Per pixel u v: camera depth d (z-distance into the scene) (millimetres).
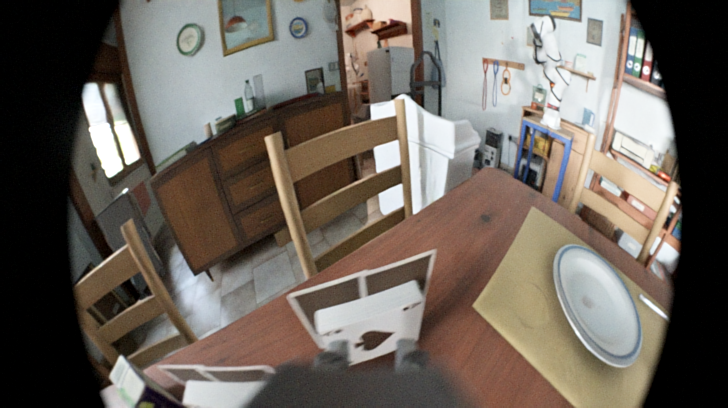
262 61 1213
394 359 169
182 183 834
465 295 210
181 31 674
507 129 1959
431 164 550
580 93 1009
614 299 121
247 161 1097
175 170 778
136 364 198
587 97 954
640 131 536
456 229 297
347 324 135
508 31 1437
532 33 789
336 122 1387
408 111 564
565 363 112
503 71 1687
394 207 812
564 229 251
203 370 78
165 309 242
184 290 1130
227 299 1107
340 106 1356
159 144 865
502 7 1348
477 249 260
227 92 1133
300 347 182
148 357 227
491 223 297
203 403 76
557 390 100
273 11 1077
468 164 569
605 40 580
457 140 470
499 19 1446
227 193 1072
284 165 350
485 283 217
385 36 3498
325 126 1349
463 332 178
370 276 139
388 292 153
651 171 435
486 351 157
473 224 301
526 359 136
